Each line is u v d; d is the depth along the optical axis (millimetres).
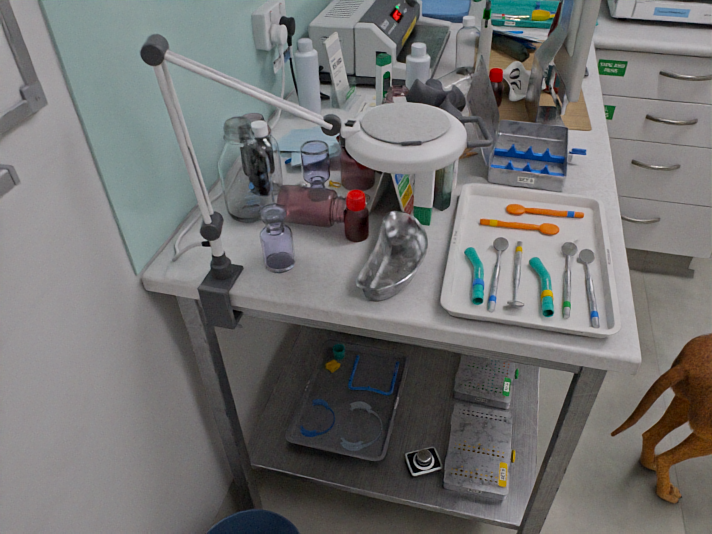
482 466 1318
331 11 1422
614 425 1695
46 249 707
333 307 836
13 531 719
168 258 930
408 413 1435
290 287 870
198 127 1011
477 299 832
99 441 873
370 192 1065
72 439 809
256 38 1172
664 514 1484
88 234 780
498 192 1029
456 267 890
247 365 1428
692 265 2239
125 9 772
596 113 1295
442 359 1566
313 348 1607
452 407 1445
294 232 976
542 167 1120
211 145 1067
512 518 1223
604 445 1645
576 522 1476
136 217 872
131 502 988
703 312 2042
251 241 960
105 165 783
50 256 716
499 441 1326
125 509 973
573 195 1004
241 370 1394
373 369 1540
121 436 930
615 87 1771
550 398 1776
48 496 776
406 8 1525
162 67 682
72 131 720
